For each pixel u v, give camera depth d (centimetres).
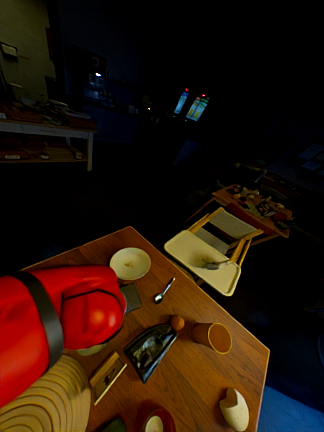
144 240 68.5
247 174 298.2
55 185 172.2
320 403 61.2
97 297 19.0
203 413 33.7
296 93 210.9
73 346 15.7
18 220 123.4
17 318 12.1
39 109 162.2
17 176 164.4
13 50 322.3
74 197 166.2
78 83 249.5
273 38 193.4
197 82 282.4
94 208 162.2
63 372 29.8
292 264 194.0
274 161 261.2
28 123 129.1
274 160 251.6
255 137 262.3
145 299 48.8
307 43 179.4
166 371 37.2
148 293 50.6
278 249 212.1
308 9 138.3
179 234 79.1
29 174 173.3
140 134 358.3
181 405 33.7
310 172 237.2
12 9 289.8
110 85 294.1
